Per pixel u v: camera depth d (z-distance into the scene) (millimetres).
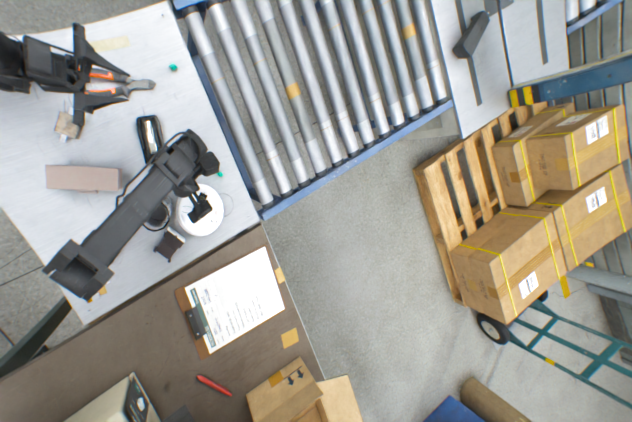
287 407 1043
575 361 3306
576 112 2498
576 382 3327
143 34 975
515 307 2292
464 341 2792
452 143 2513
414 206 2477
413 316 2571
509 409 2523
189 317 1080
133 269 1022
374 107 1287
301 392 1082
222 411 1166
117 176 915
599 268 3139
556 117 2500
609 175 2479
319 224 2204
